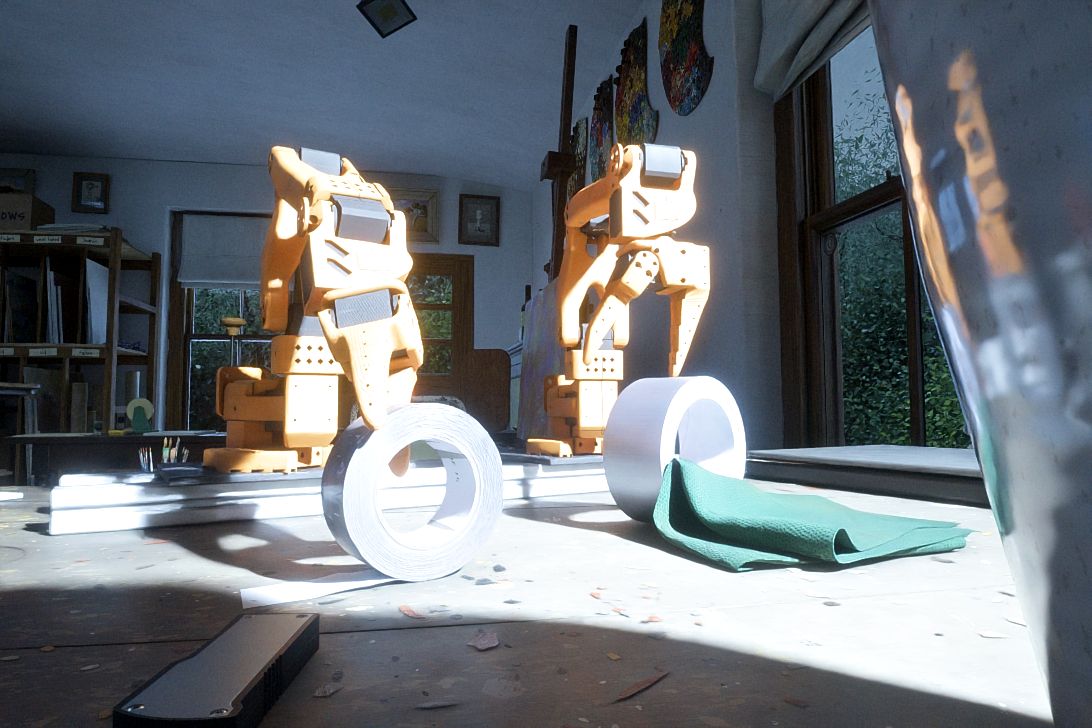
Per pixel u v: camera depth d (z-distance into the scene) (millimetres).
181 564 377
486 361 3387
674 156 533
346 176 502
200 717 164
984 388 101
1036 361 86
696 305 529
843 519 469
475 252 5775
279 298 524
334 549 419
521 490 647
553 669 228
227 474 508
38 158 5149
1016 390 91
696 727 186
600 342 511
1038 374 86
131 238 5247
